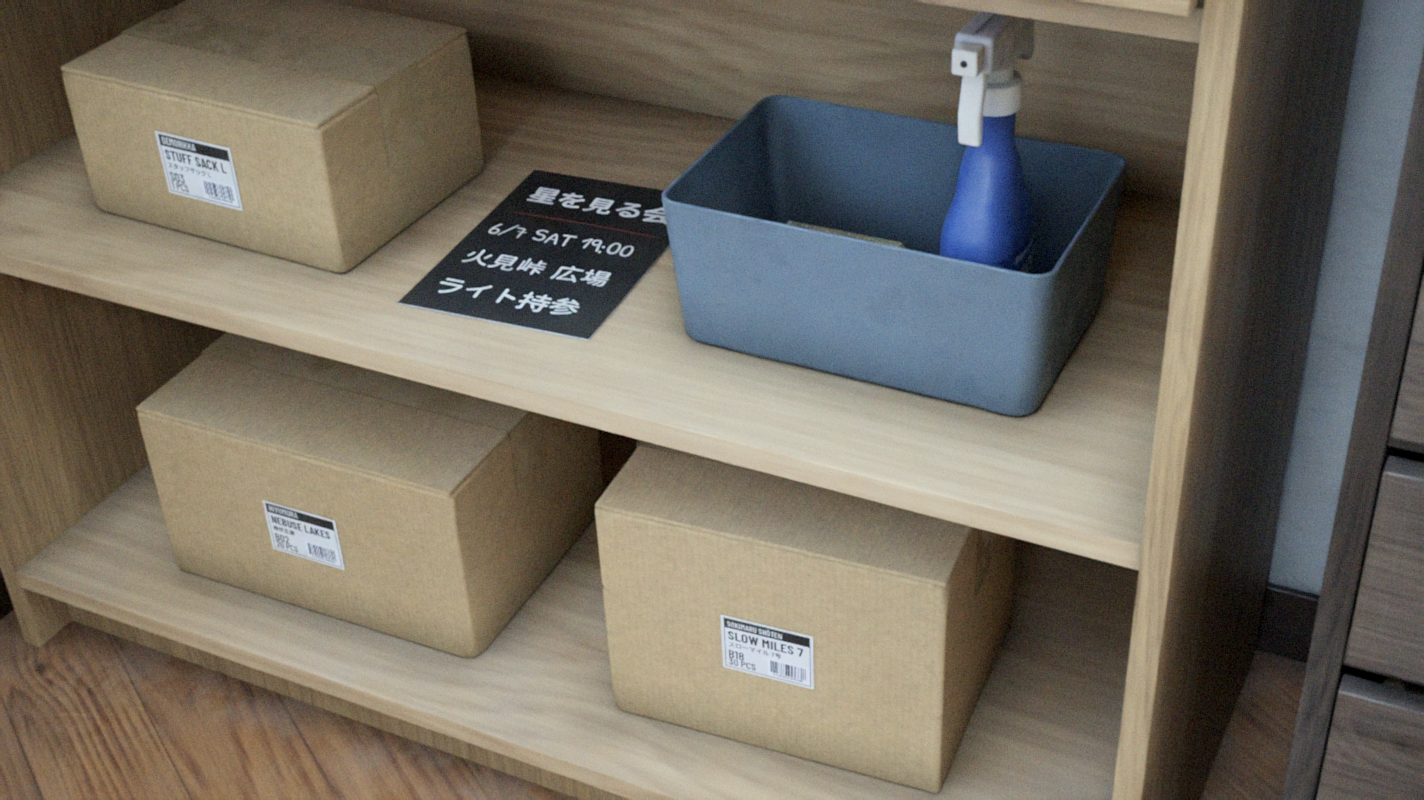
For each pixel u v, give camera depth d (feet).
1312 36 3.480
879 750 4.375
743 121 4.130
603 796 4.756
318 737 5.034
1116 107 4.434
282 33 4.545
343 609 4.955
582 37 5.035
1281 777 4.774
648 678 4.551
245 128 4.234
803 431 3.752
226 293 4.298
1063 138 4.541
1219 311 3.215
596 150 4.827
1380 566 3.107
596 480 5.257
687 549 4.257
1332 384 4.653
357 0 5.325
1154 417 3.744
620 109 5.025
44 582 5.183
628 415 3.828
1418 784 3.314
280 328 4.178
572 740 4.584
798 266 3.766
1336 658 3.322
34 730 5.101
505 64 5.205
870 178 4.214
